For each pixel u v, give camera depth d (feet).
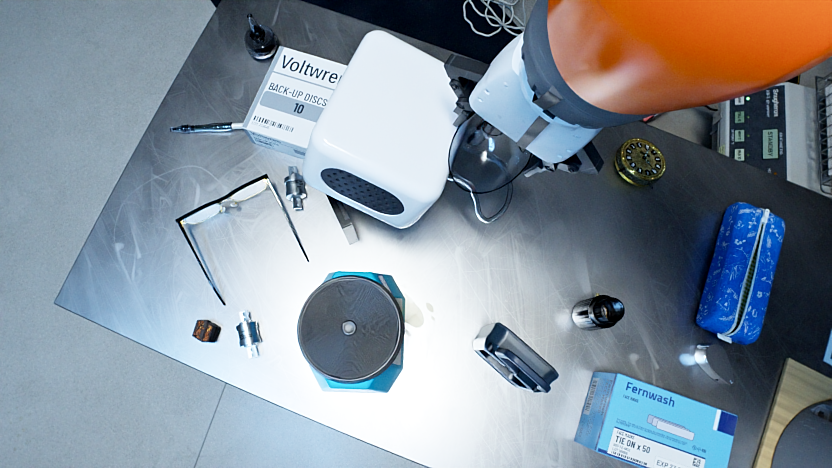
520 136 1.395
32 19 5.907
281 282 2.356
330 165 1.689
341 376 1.866
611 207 2.490
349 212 2.449
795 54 0.538
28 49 5.800
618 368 2.295
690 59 0.613
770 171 4.231
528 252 2.422
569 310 2.357
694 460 1.936
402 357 2.240
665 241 2.453
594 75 0.792
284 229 2.420
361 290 1.948
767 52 0.548
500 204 2.478
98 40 5.847
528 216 2.467
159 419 4.810
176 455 4.732
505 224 2.454
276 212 2.440
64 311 5.042
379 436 2.198
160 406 4.841
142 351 4.968
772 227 2.283
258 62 2.642
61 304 2.300
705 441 1.957
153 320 2.295
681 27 0.579
